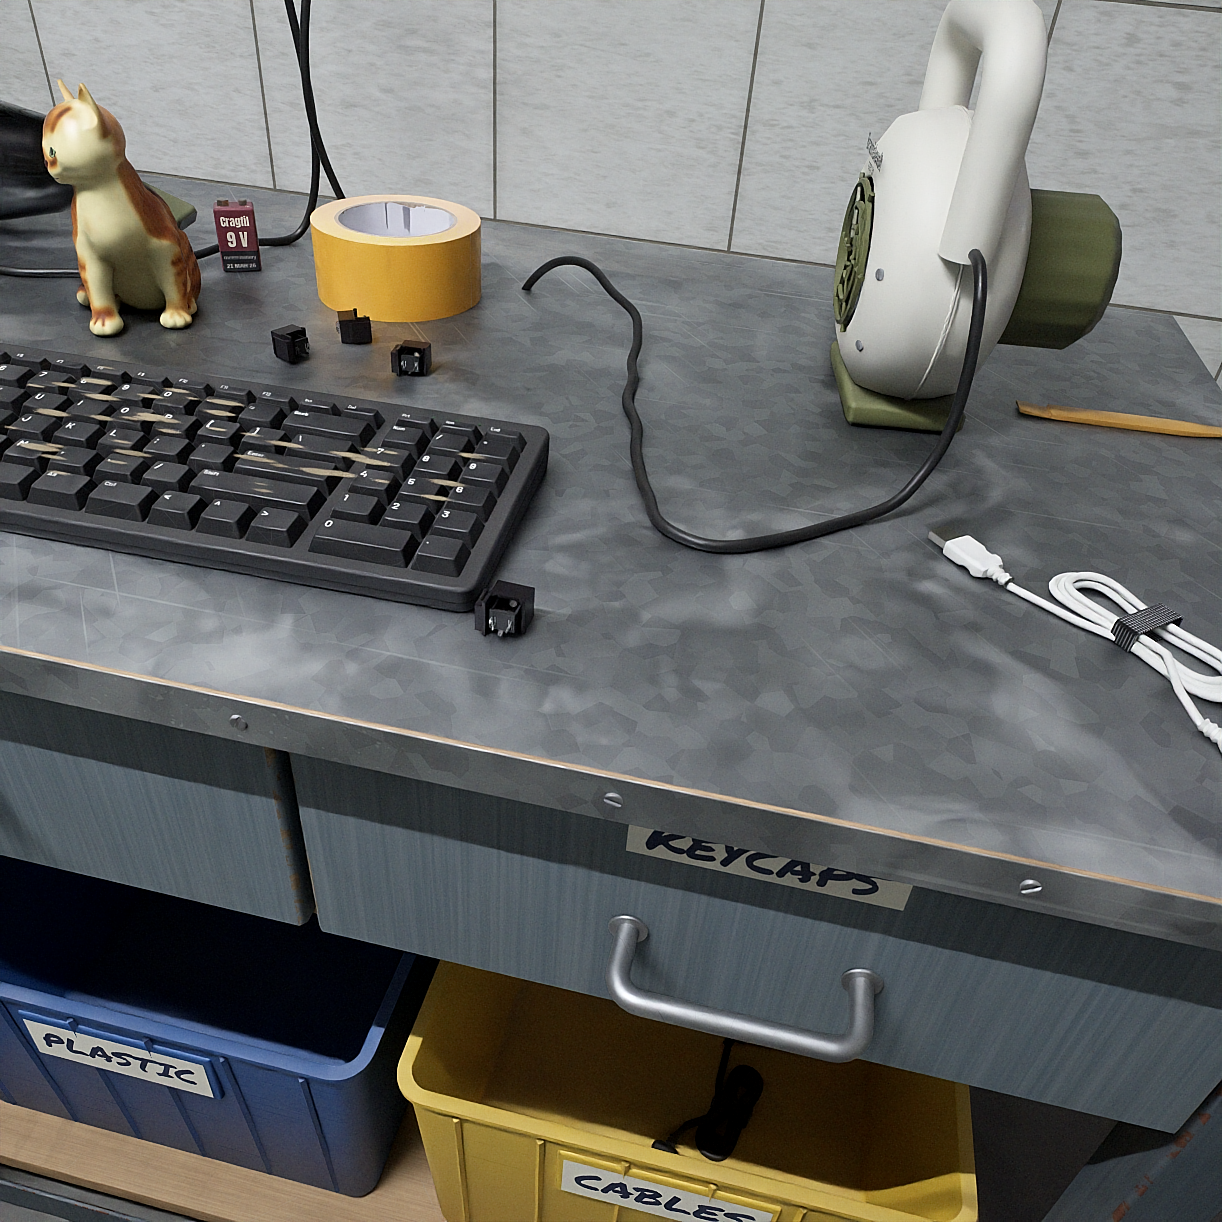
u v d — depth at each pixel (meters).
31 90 0.872
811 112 0.753
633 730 0.371
